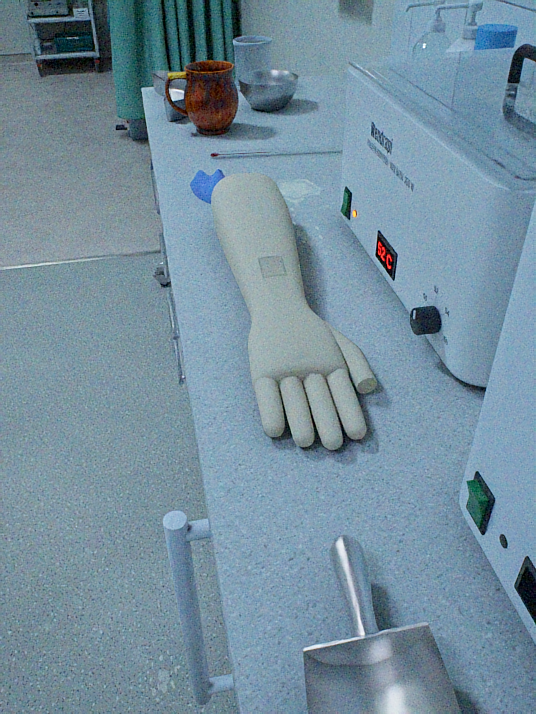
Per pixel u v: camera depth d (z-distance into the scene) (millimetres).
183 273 741
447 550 431
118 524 1560
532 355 327
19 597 1405
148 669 1272
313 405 520
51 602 1394
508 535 377
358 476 486
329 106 1267
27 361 2097
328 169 995
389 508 461
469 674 364
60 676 1264
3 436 1815
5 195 3216
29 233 2863
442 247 549
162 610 1374
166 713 1204
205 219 857
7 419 1872
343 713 344
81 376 2029
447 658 372
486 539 406
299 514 458
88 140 3875
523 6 981
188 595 628
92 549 1503
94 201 3136
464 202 500
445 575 416
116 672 1268
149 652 1300
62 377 2026
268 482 483
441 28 1100
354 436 504
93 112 4342
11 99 4640
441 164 530
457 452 504
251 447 513
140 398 1938
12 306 2371
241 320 660
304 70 2306
